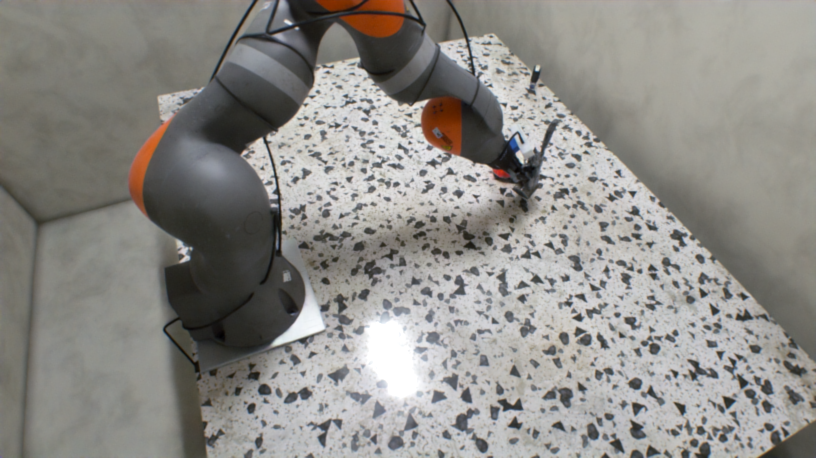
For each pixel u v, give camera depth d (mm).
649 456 857
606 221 1223
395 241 1146
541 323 1024
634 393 933
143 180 667
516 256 1136
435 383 927
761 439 885
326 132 1391
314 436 852
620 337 1011
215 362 920
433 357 962
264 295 882
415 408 894
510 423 885
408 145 1373
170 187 644
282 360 941
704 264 1149
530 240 1170
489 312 1035
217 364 918
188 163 653
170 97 1463
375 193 1244
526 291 1074
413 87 830
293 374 924
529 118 1485
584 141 1427
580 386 937
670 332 1024
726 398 934
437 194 1253
